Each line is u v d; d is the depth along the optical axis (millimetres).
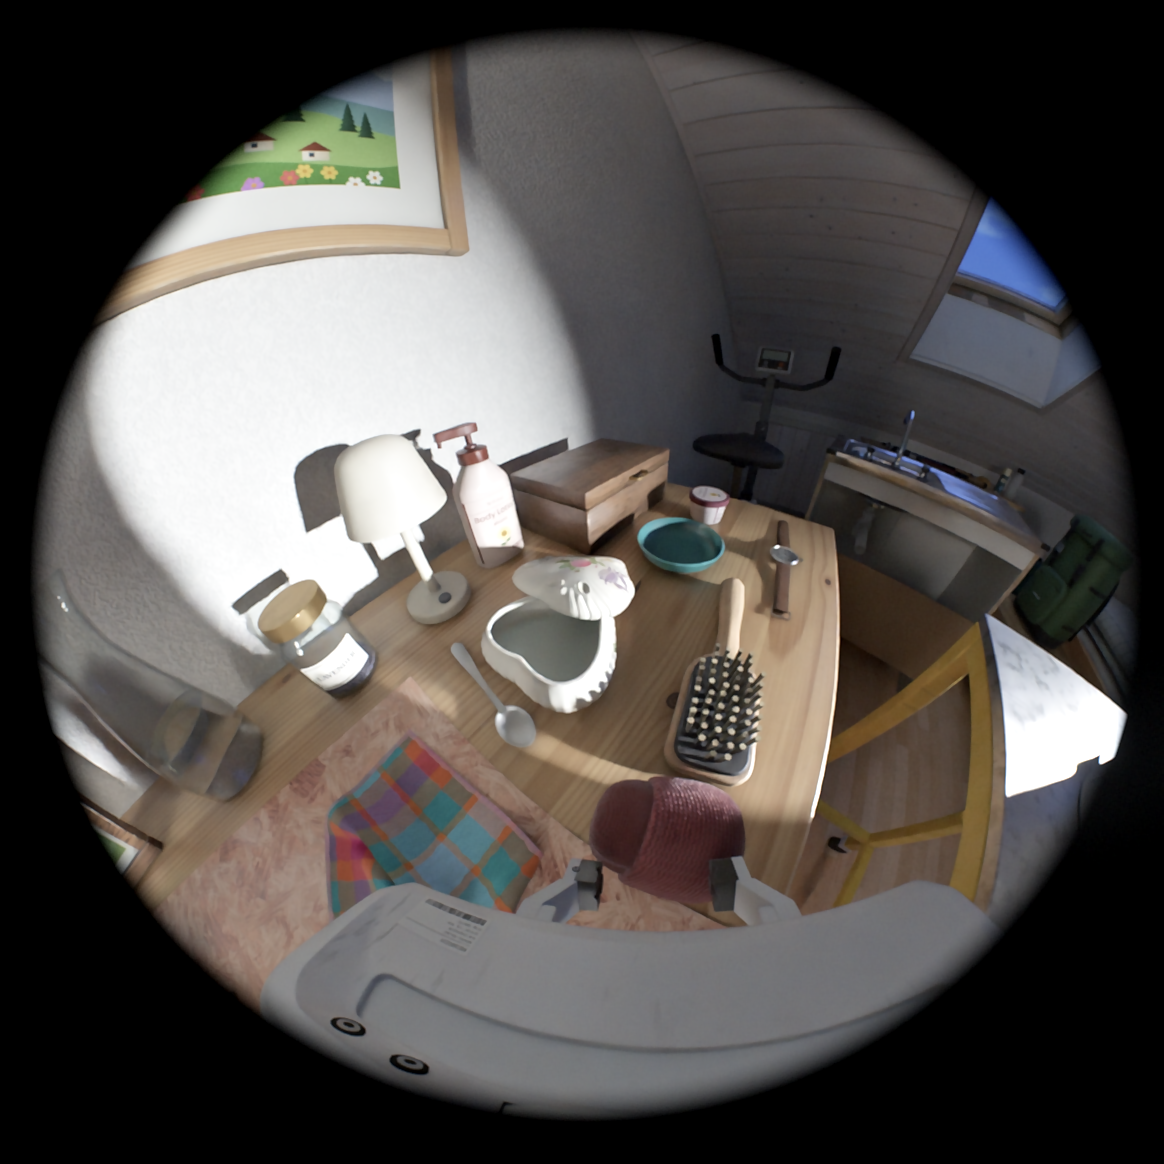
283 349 160
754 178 397
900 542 958
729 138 292
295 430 204
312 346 181
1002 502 516
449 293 261
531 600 266
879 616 846
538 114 152
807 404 1549
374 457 185
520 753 191
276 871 95
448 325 283
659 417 853
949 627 627
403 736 196
